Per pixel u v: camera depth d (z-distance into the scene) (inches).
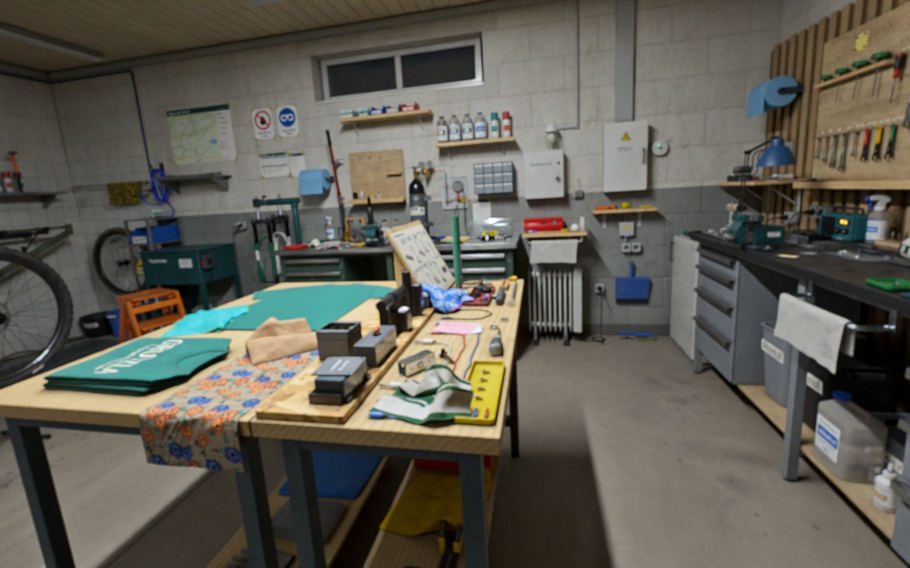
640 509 64.83
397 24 133.22
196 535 65.22
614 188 125.80
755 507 63.82
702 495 66.88
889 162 74.76
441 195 142.26
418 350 44.37
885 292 46.42
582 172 131.27
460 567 44.02
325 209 152.25
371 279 148.69
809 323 55.35
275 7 122.56
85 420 35.96
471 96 134.03
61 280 93.76
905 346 74.74
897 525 47.08
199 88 153.78
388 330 42.37
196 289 171.10
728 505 64.53
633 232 129.79
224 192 159.79
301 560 35.31
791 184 106.38
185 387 38.76
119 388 37.84
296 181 152.57
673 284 127.21
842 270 57.49
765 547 56.92
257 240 143.27
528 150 133.46
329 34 138.34
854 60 82.44
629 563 55.82
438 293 58.77
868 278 50.24
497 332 48.39
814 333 54.30
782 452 75.89
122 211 171.59
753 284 83.54
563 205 134.37
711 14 116.38
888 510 52.96
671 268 131.06
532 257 126.17
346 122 140.42
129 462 85.30
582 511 65.16
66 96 166.78
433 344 45.85
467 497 30.70
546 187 129.53
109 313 172.23
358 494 65.21
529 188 130.66
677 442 80.64
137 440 93.30
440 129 133.45
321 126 146.60
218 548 62.48
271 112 149.52
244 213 159.67
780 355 77.08
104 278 172.61
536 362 121.28
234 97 151.59
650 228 130.15
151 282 149.17
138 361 42.31
